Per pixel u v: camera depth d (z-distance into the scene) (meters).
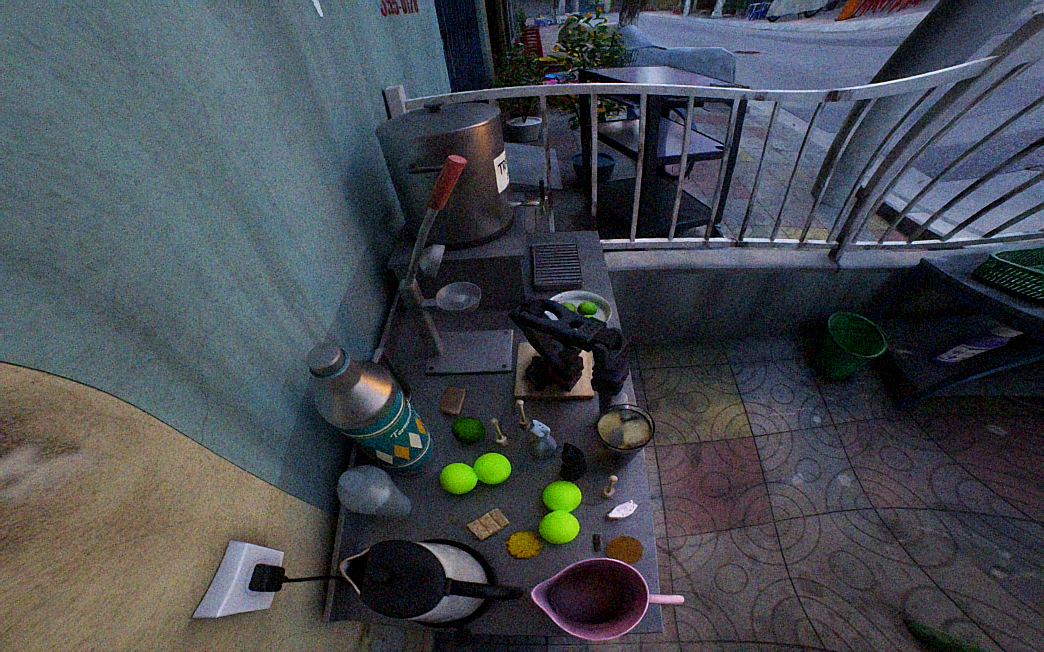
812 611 0.957
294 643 0.455
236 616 0.375
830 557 1.044
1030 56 0.850
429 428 0.795
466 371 0.876
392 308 0.966
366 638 0.637
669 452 1.428
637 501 0.649
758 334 1.734
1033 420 1.302
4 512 0.234
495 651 0.972
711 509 1.244
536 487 0.690
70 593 0.261
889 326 1.515
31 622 0.251
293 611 0.462
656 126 1.569
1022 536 1.067
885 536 1.067
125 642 0.291
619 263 1.456
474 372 0.875
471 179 0.771
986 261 1.108
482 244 0.908
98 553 0.269
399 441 0.616
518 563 0.592
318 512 0.601
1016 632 0.943
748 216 1.263
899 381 1.467
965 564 1.019
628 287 1.513
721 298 1.545
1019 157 1.030
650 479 1.363
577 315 0.646
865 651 0.906
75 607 0.264
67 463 0.253
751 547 1.114
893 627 0.934
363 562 0.447
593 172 1.171
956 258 1.216
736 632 0.941
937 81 0.862
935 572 1.006
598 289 1.029
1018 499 1.129
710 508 1.247
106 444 0.273
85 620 0.270
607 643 0.962
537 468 0.716
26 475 0.239
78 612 0.266
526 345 0.903
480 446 0.758
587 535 0.616
